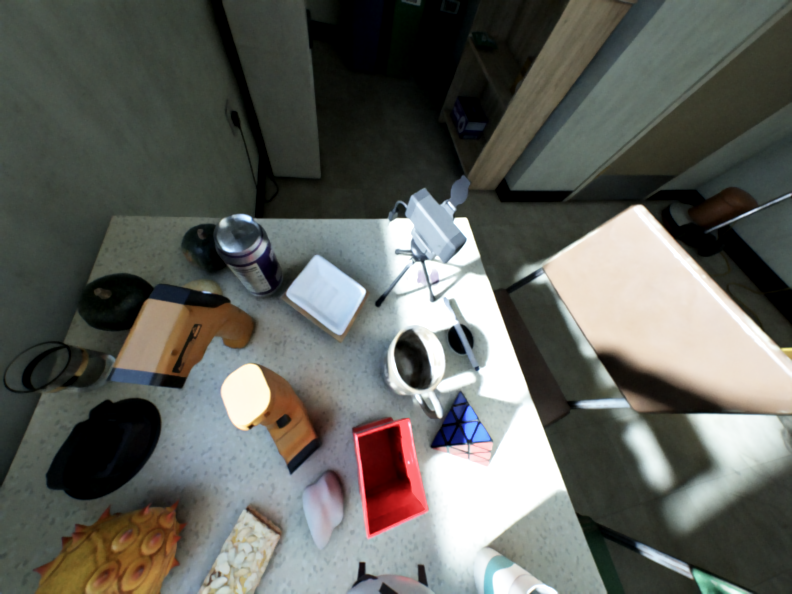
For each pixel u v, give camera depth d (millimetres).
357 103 1896
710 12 1023
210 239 348
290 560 268
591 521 597
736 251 1995
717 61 1205
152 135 516
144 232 381
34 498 253
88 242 367
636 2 1017
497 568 269
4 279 279
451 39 2014
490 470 345
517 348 737
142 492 267
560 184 1738
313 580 265
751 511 1197
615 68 1119
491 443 284
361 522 292
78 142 367
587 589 316
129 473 269
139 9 520
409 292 437
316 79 1904
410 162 1745
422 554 293
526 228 1708
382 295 398
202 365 323
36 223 310
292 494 289
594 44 1116
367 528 210
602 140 1464
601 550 568
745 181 1950
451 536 305
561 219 1826
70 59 370
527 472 355
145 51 523
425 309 429
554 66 1155
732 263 1993
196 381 315
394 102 2010
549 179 1668
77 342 308
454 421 342
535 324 1383
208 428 298
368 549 284
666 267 481
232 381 191
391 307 417
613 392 1304
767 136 1752
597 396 1275
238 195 973
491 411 379
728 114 1490
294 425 271
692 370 474
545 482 355
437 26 1926
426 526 304
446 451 334
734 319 426
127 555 203
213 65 846
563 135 1372
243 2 832
